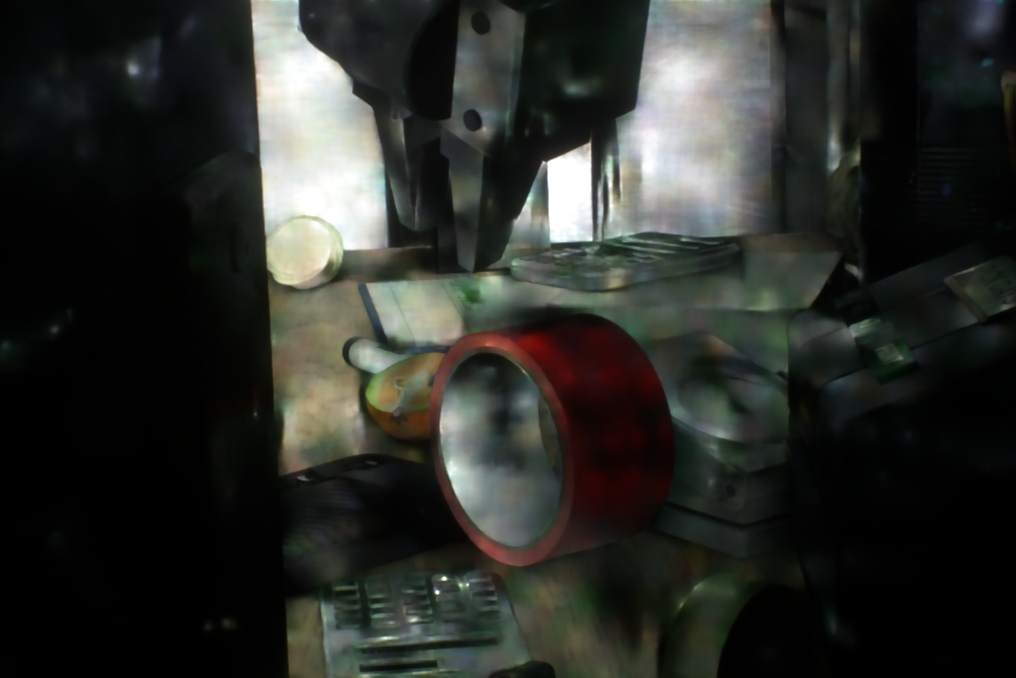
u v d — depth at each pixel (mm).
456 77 577
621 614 777
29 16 253
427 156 639
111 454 286
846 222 1408
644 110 2863
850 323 763
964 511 662
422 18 560
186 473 307
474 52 567
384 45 567
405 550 849
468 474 867
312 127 2364
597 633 758
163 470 308
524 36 553
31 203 252
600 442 803
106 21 287
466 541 870
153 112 312
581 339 825
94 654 276
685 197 2887
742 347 995
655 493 827
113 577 286
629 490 816
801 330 793
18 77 248
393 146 638
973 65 1064
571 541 816
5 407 241
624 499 817
